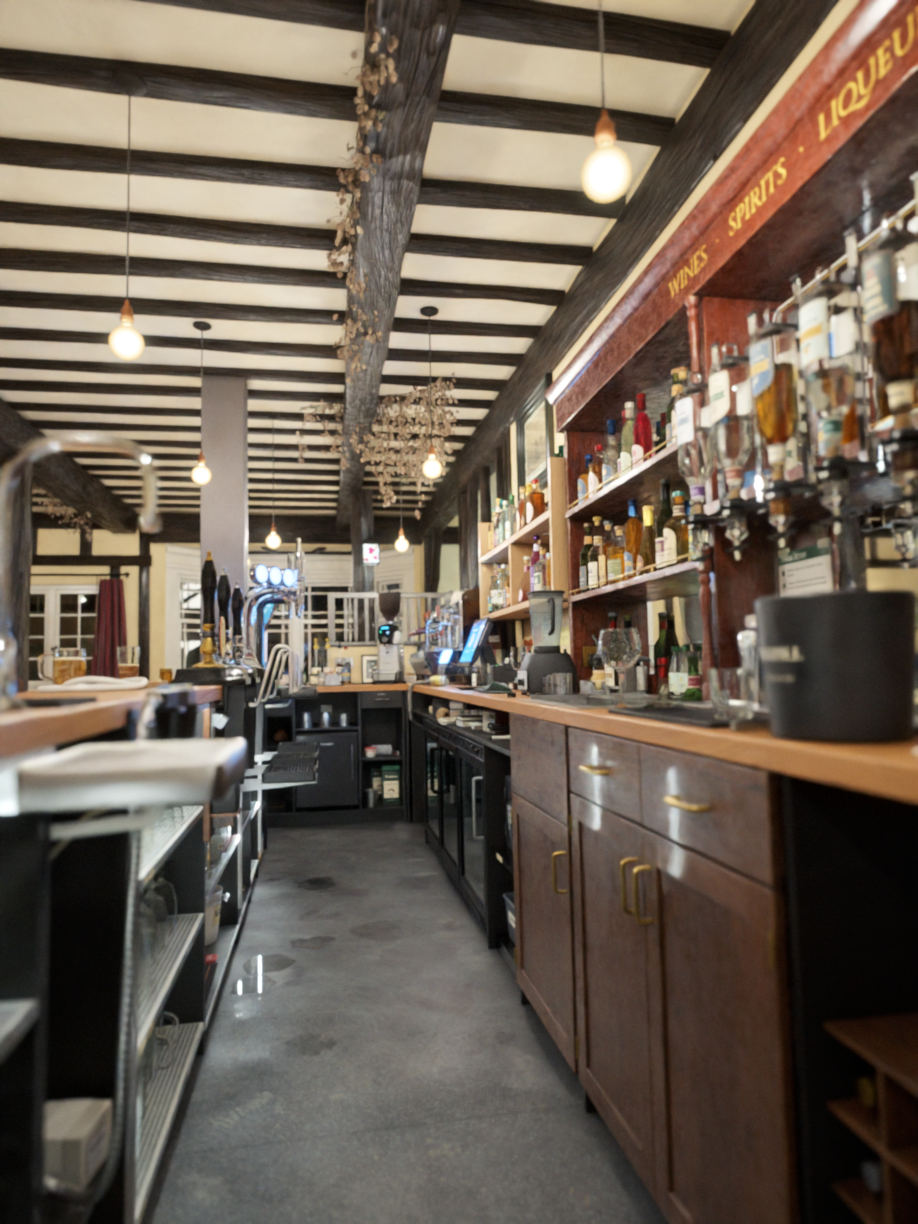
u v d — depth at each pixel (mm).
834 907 1064
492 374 4934
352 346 3834
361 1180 1669
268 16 2163
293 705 5492
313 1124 1878
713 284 2037
